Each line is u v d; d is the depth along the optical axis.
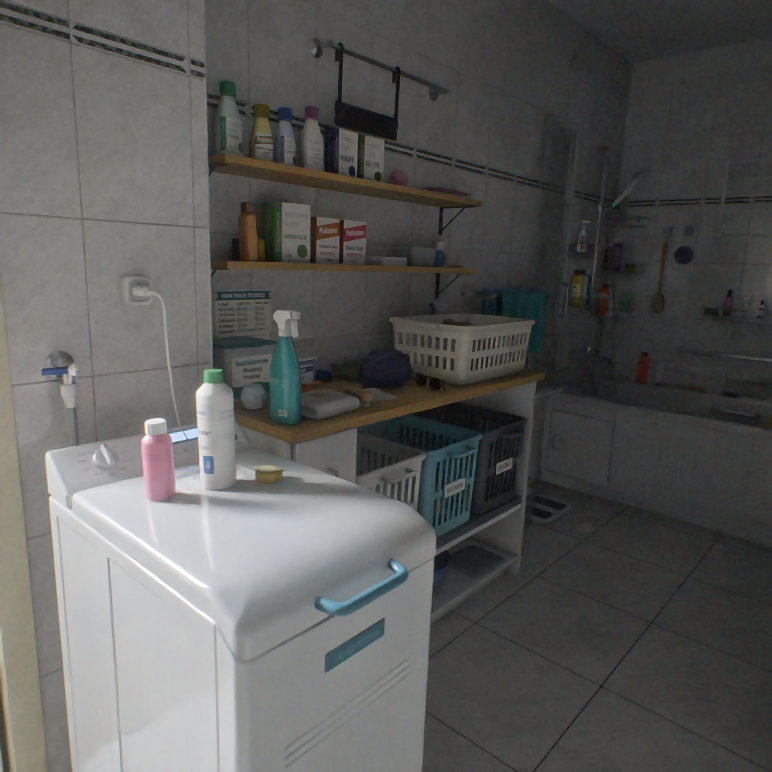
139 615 0.895
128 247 1.285
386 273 2.241
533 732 1.621
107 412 1.309
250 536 0.876
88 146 1.193
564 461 3.398
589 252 3.274
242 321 1.791
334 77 1.906
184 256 1.386
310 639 0.795
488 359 2.015
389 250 2.233
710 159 3.360
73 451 1.101
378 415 1.571
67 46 1.137
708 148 3.360
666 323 3.629
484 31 2.462
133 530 0.890
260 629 0.725
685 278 3.526
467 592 2.160
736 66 3.228
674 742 1.604
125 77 1.224
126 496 1.007
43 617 1.277
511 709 1.702
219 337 1.740
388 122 2.006
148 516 0.935
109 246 1.255
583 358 3.504
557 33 2.895
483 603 2.232
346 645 0.850
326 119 1.909
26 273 1.147
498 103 2.606
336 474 1.451
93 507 0.970
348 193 2.032
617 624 2.131
